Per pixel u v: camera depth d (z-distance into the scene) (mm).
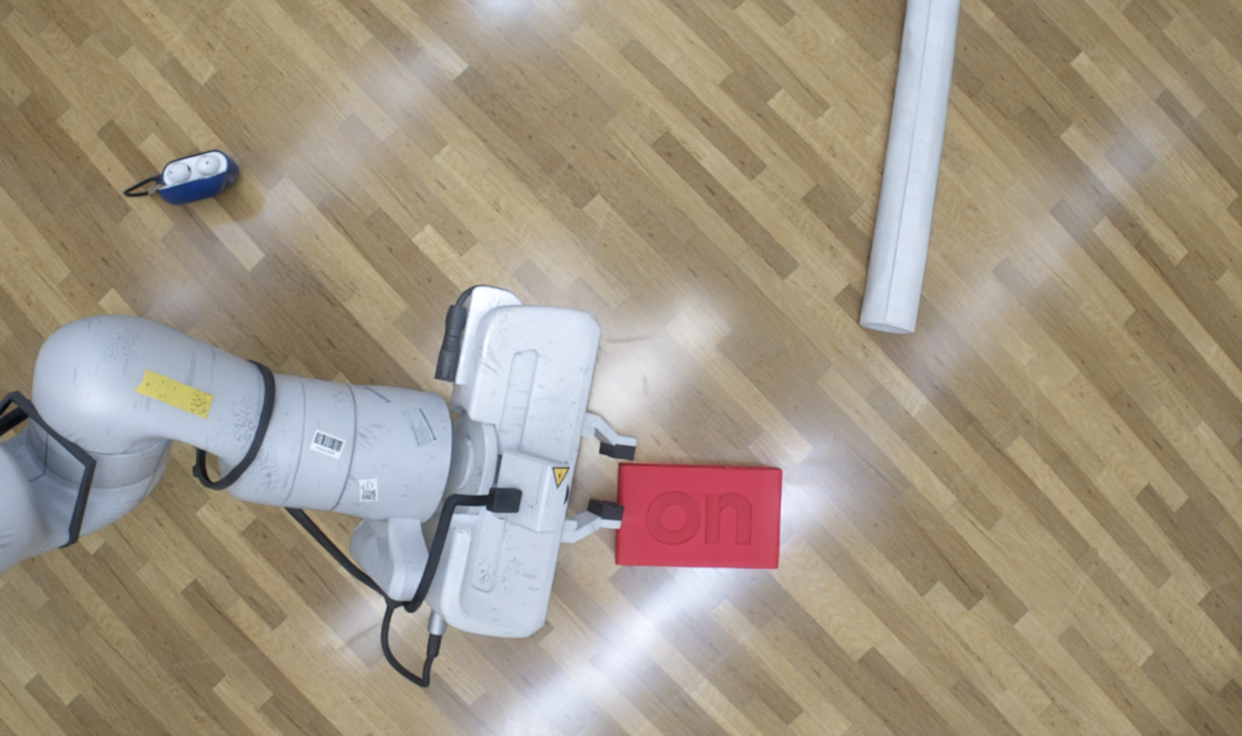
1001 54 631
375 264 627
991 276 625
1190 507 618
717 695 615
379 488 454
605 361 624
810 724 614
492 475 489
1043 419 621
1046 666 615
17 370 625
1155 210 626
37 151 631
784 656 616
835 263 626
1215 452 620
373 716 616
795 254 626
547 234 627
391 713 616
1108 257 625
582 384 527
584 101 630
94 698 616
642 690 616
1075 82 630
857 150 628
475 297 503
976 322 624
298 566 620
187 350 413
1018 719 613
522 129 630
